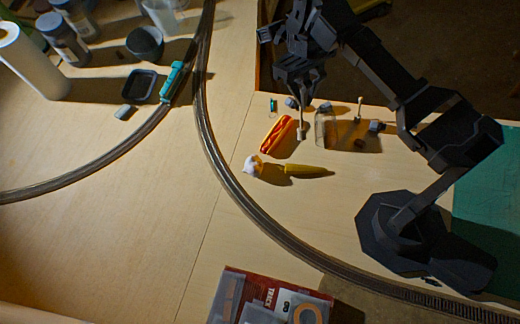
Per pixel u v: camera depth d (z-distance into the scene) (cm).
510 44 243.0
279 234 96.3
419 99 55.9
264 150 105.6
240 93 119.9
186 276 94.9
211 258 96.2
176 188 106.9
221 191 104.6
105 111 123.0
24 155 118.5
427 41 253.0
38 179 113.9
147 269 97.1
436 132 54.4
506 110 222.7
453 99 57.8
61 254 102.1
